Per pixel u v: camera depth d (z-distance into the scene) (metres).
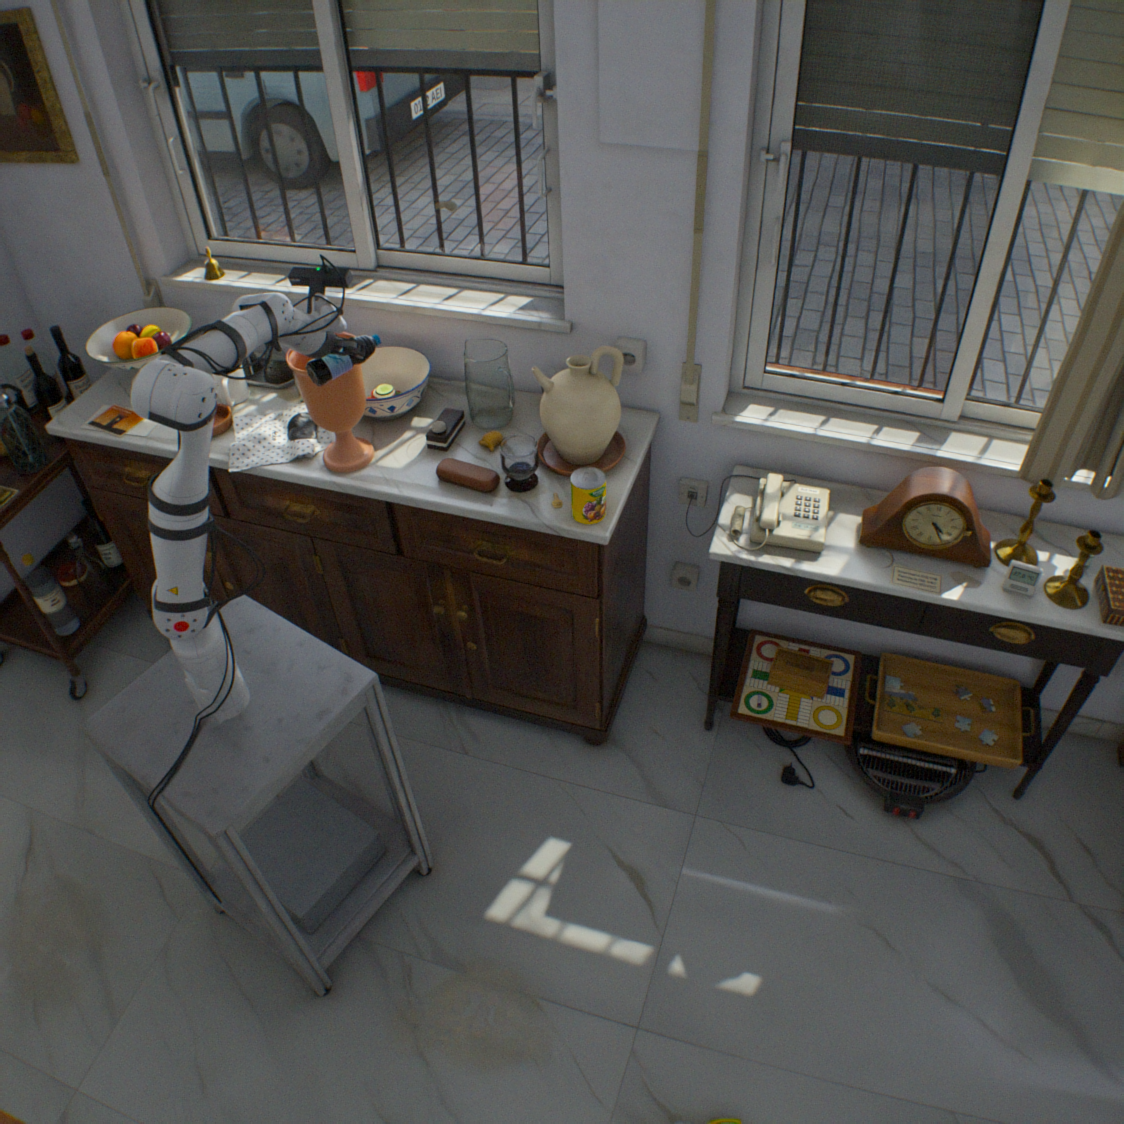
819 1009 2.006
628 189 1.897
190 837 2.395
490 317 2.209
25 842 2.380
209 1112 1.866
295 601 2.527
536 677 2.394
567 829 2.393
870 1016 1.985
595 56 1.724
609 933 2.173
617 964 2.114
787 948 2.121
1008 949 2.076
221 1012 2.039
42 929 2.188
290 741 1.635
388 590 2.346
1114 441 1.791
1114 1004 1.948
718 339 2.076
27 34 2.038
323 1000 2.063
